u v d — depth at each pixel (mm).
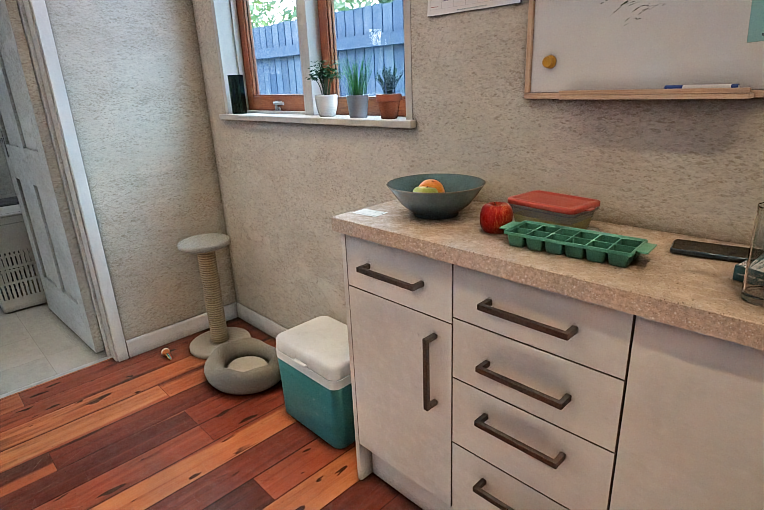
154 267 2452
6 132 2627
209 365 2162
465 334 1132
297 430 1884
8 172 3725
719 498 820
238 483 1643
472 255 1033
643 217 1137
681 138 1042
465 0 1313
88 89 2102
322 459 1734
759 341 704
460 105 1413
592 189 1204
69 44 2023
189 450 1802
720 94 925
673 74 1013
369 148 1724
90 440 1874
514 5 1225
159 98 2309
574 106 1184
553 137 1241
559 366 975
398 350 1320
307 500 1565
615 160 1149
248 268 2613
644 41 1035
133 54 2195
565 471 1030
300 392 1853
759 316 715
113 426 1948
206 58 2364
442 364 1212
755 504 782
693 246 977
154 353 2477
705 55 967
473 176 1362
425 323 1218
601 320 887
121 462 1757
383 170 1703
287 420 1943
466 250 1044
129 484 1657
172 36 2294
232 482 1648
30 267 3020
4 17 2036
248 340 2359
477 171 1429
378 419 1470
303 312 2327
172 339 2583
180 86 2364
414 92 1519
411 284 1170
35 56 2015
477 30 1314
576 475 1013
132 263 2374
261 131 2186
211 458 1759
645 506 920
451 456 1280
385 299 1305
